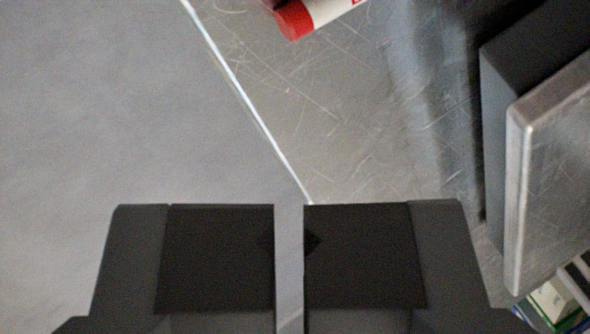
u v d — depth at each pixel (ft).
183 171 8.266
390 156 2.274
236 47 1.499
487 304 0.252
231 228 0.280
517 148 1.992
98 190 7.686
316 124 1.894
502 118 2.166
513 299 6.737
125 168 7.654
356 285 0.260
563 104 1.872
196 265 0.266
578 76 1.879
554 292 8.118
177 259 0.268
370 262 0.268
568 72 1.886
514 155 2.053
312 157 2.013
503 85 1.990
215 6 1.380
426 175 2.542
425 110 2.168
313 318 0.254
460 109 2.292
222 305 0.253
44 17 5.686
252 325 0.254
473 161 2.682
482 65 2.039
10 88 6.030
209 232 0.279
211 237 0.277
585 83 1.874
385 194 2.473
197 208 0.288
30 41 5.785
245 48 1.517
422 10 1.765
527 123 1.870
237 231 0.279
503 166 2.459
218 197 9.098
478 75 2.184
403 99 2.045
